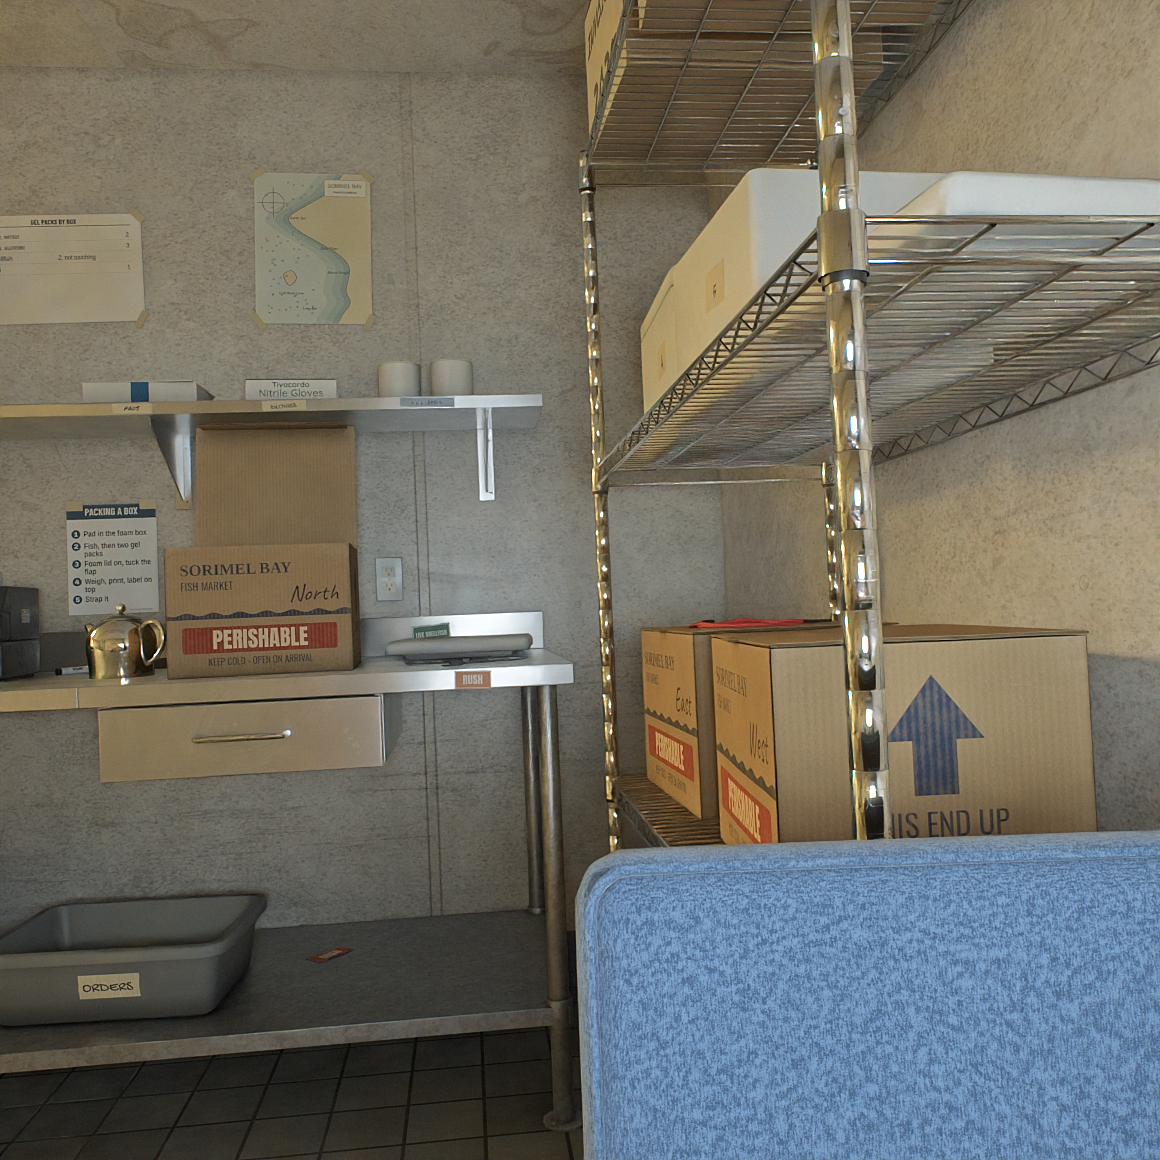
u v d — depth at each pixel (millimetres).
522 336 2745
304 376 2680
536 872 2609
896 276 823
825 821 949
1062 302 866
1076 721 958
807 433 1511
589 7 1772
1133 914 446
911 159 1558
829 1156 435
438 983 2143
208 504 2314
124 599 2608
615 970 457
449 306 2727
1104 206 710
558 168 2772
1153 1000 439
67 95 2640
